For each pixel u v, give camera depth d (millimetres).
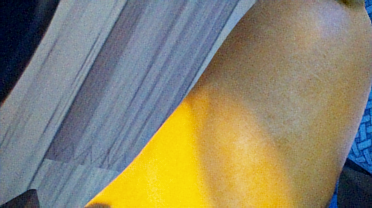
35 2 107
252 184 139
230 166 139
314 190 143
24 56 108
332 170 145
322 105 137
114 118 230
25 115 205
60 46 201
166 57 231
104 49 212
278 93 137
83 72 211
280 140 137
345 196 155
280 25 138
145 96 234
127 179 155
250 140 138
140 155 157
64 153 223
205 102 144
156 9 218
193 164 142
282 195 140
